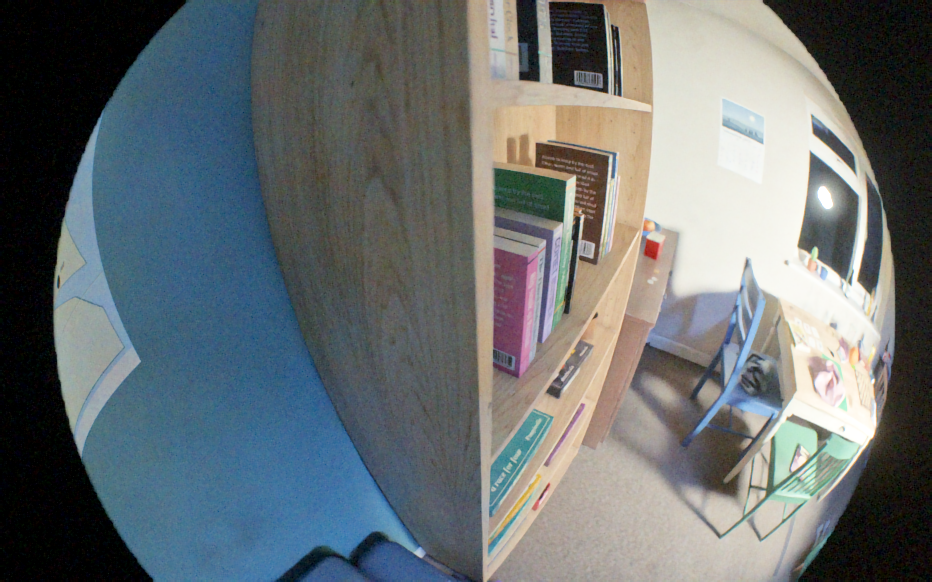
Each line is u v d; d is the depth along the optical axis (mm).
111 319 170
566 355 499
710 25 785
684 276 1785
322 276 313
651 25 1045
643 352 2098
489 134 162
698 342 1911
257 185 319
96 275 135
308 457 520
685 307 1871
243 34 185
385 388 354
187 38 109
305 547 548
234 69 210
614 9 516
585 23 371
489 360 252
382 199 210
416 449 404
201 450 317
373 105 173
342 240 261
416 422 355
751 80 853
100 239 132
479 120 151
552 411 836
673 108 1309
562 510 1313
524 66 262
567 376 870
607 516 1252
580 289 626
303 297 371
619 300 1012
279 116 231
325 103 193
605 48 385
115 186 132
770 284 1396
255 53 206
